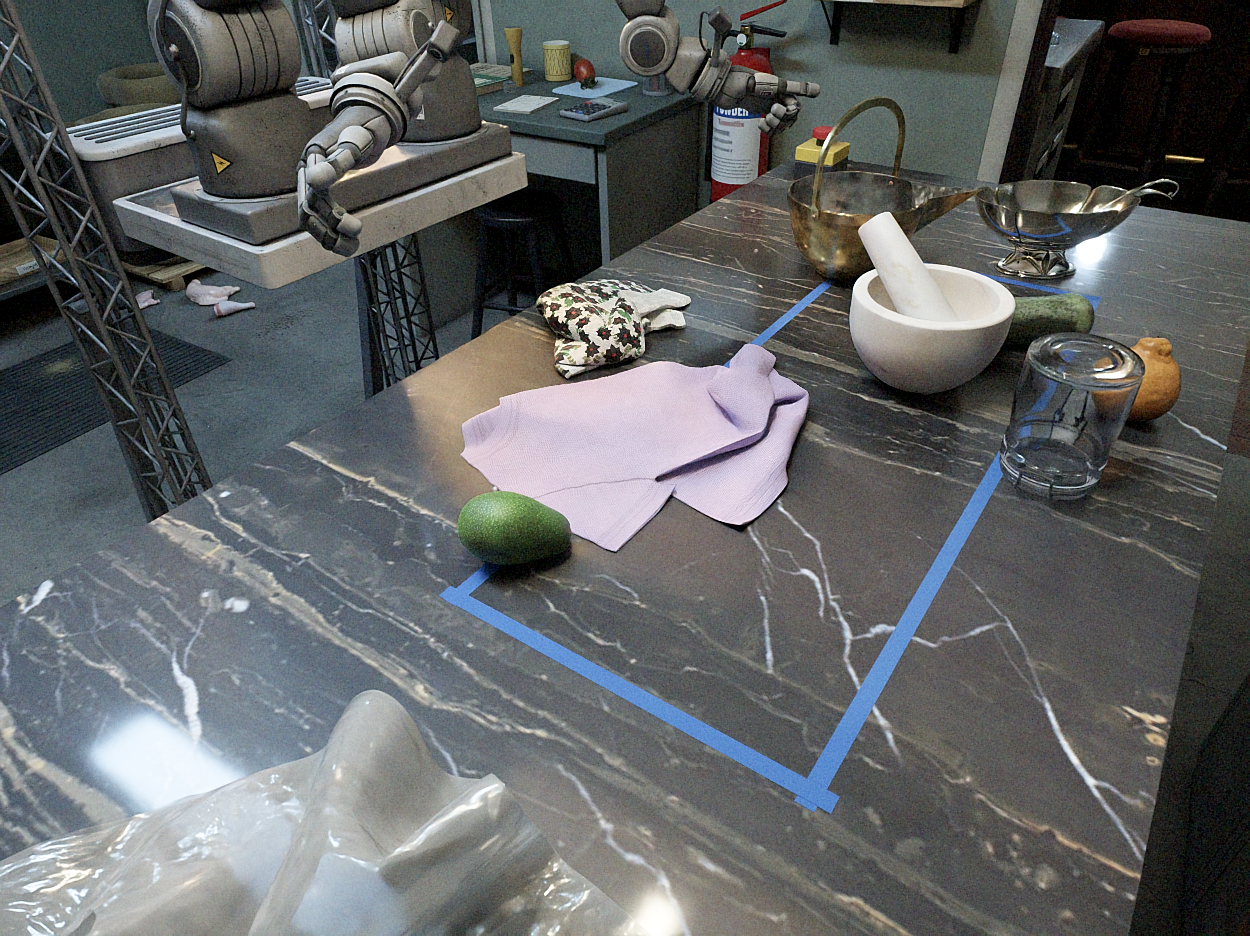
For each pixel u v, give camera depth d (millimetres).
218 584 635
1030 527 669
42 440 2186
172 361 2521
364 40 723
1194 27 2901
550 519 629
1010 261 1072
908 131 1985
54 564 1796
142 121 1152
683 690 545
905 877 442
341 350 2566
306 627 597
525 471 741
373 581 634
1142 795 478
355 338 2629
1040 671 551
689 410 797
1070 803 475
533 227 2291
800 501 702
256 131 914
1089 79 3400
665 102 2080
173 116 1179
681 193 2275
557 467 744
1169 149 3374
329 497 720
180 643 588
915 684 545
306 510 706
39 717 539
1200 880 1098
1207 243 1138
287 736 523
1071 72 2086
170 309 2832
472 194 1137
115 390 1246
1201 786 1229
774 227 1223
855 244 984
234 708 541
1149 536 657
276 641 587
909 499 701
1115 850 452
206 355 2551
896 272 811
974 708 529
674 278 1082
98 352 1254
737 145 2057
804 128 2114
